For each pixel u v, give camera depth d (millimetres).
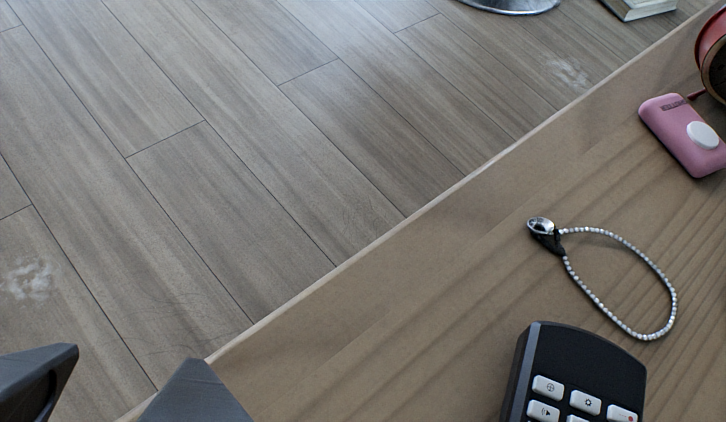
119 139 1147
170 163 1140
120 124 1168
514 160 298
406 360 225
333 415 207
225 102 1258
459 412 217
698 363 251
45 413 94
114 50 1280
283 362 215
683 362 249
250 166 1175
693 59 391
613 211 292
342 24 1486
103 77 1229
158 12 1378
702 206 308
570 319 250
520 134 1390
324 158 1225
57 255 984
